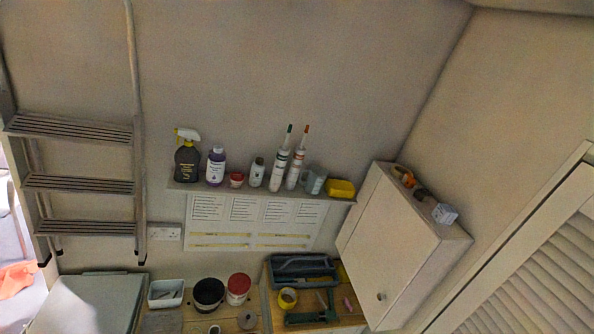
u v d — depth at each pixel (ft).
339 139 4.198
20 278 6.234
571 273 2.361
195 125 3.540
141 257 4.078
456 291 3.350
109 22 2.743
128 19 2.546
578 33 2.489
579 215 2.390
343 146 4.290
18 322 5.581
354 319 4.784
